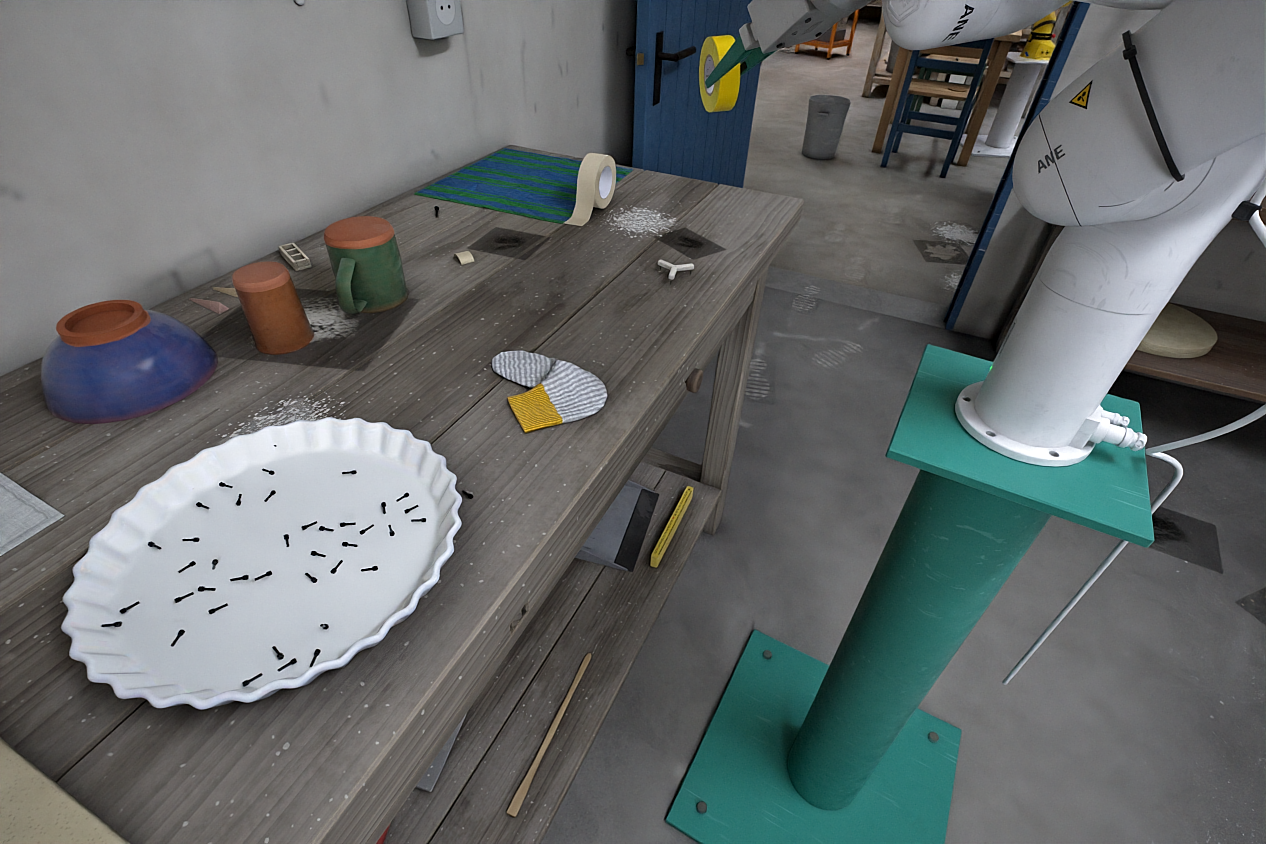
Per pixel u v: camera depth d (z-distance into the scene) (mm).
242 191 863
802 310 2592
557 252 948
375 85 1005
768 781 1187
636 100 1565
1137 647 1438
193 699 382
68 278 713
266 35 828
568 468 590
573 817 1144
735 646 1415
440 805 993
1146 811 1176
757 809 1150
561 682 1154
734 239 1000
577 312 820
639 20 1454
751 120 2551
